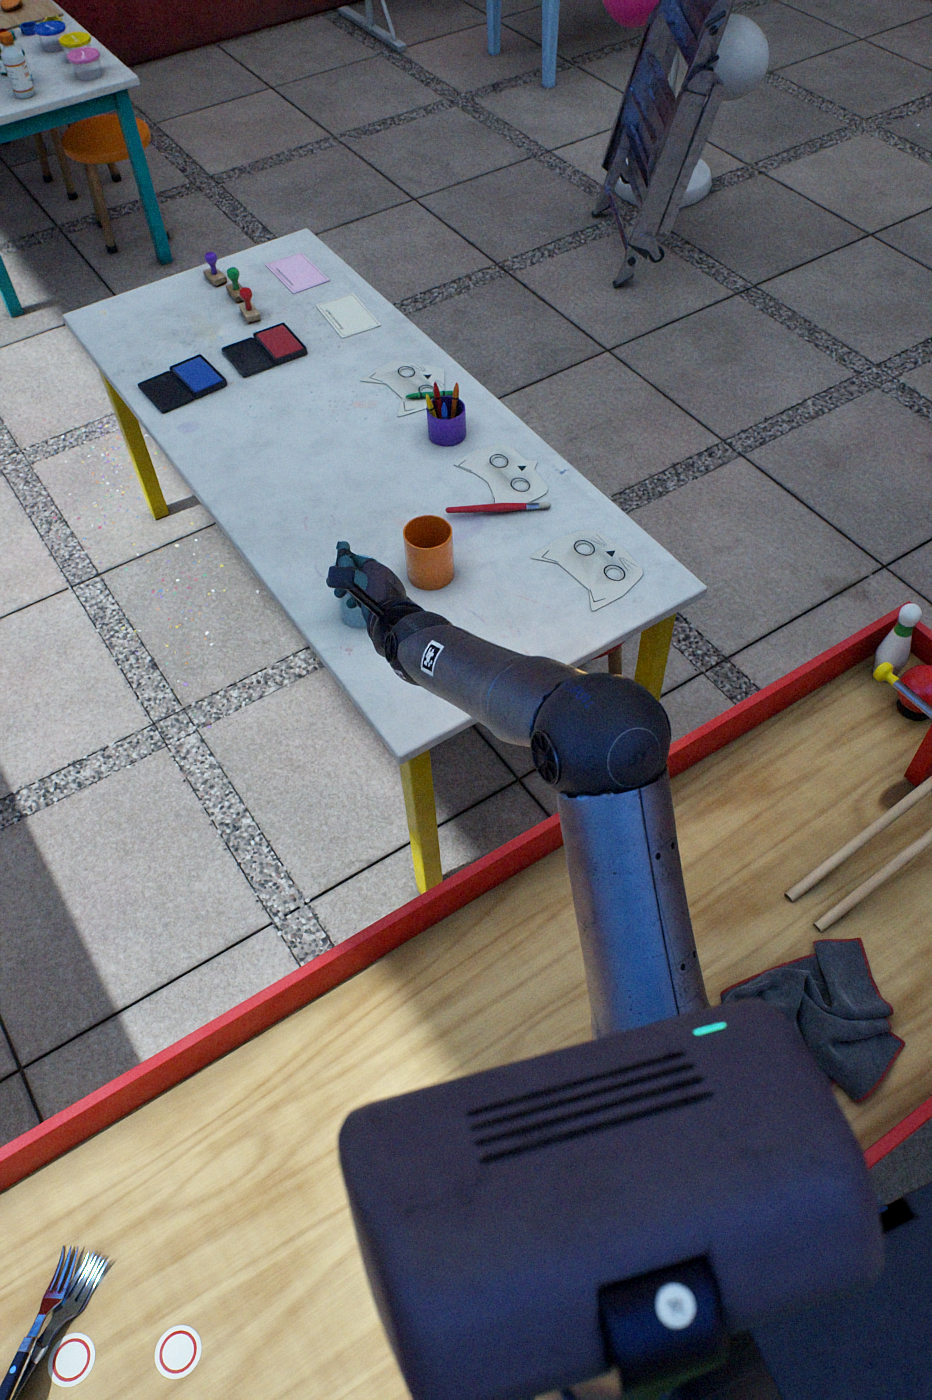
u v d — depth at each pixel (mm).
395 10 4606
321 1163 1204
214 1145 1219
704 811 1469
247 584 2557
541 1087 373
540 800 2168
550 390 2980
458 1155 347
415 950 1357
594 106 4013
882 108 3941
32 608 2529
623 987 774
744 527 2630
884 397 2921
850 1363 538
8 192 3735
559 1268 311
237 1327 1109
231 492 1921
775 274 3298
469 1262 311
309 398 2080
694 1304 311
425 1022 1300
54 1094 1836
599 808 743
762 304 3205
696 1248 315
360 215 3578
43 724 2320
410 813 1798
